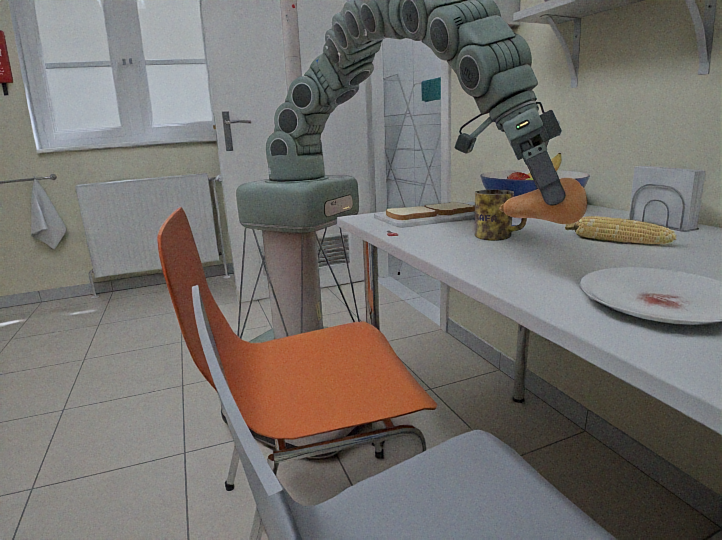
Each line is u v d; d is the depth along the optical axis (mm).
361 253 2941
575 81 1272
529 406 1584
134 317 2563
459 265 768
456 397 1664
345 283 2951
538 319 551
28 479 1311
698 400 372
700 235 895
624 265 727
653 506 1123
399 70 3364
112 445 1467
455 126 1882
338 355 1060
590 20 1191
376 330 1198
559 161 1291
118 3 2699
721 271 676
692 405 377
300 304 1424
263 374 999
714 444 1041
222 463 1373
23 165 2654
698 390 379
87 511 1192
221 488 1271
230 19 2280
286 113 1237
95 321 2527
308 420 825
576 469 1274
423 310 2481
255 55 2375
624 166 1174
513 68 623
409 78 3410
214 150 3047
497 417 1535
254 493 234
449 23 633
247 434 214
